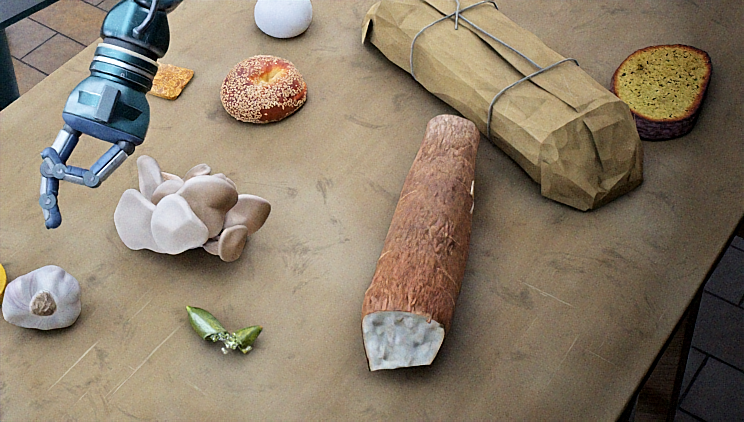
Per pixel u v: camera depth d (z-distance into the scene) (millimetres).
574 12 1331
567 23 1316
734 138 1153
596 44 1283
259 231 1107
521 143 1106
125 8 1025
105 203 1153
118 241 1112
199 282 1064
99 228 1127
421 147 1113
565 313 1005
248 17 1373
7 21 1407
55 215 1026
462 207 1035
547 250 1061
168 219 1024
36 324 1016
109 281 1074
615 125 1095
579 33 1300
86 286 1072
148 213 1054
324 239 1093
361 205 1123
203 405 962
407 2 1246
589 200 1087
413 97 1239
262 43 1333
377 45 1283
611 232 1071
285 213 1123
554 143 1078
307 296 1042
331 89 1260
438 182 1044
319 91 1259
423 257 972
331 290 1045
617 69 1218
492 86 1137
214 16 1380
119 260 1093
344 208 1122
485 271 1048
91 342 1021
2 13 1394
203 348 1007
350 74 1277
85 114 1020
